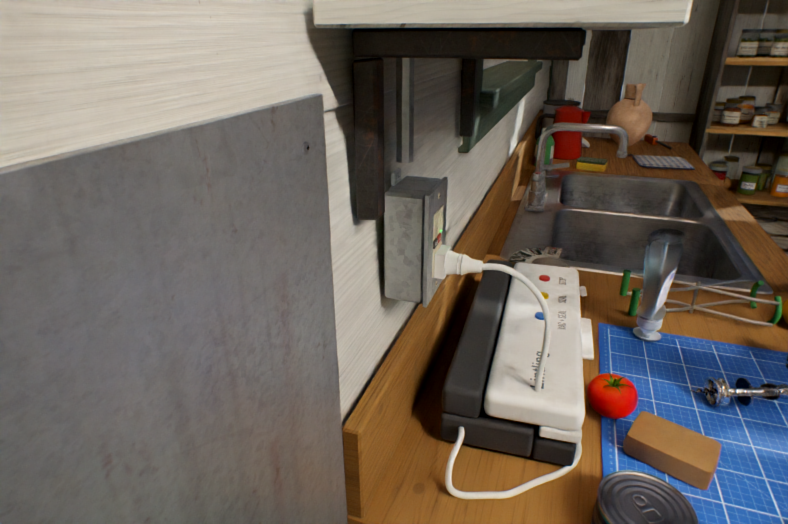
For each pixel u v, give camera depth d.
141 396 0.221
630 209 1.698
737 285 0.969
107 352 0.200
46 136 0.178
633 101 2.081
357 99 0.400
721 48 2.342
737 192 2.521
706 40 2.597
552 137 1.800
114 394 0.206
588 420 0.637
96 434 0.200
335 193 0.413
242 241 0.277
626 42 2.714
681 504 0.475
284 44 0.314
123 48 0.205
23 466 0.173
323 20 0.325
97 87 0.195
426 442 0.604
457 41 0.360
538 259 0.953
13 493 0.171
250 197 0.279
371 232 0.512
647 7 0.266
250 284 0.290
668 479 0.549
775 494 0.532
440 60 0.651
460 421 0.579
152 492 0.235
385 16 0.311
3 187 0.155
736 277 1.035
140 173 0.205
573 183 1.730
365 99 0.398
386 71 0.478
